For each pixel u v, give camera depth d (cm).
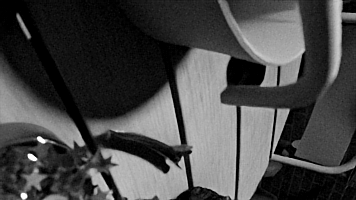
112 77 13.2
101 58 12.4
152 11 9.4
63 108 12.8
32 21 10.2
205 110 18.1
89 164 10.3
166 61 14.8
